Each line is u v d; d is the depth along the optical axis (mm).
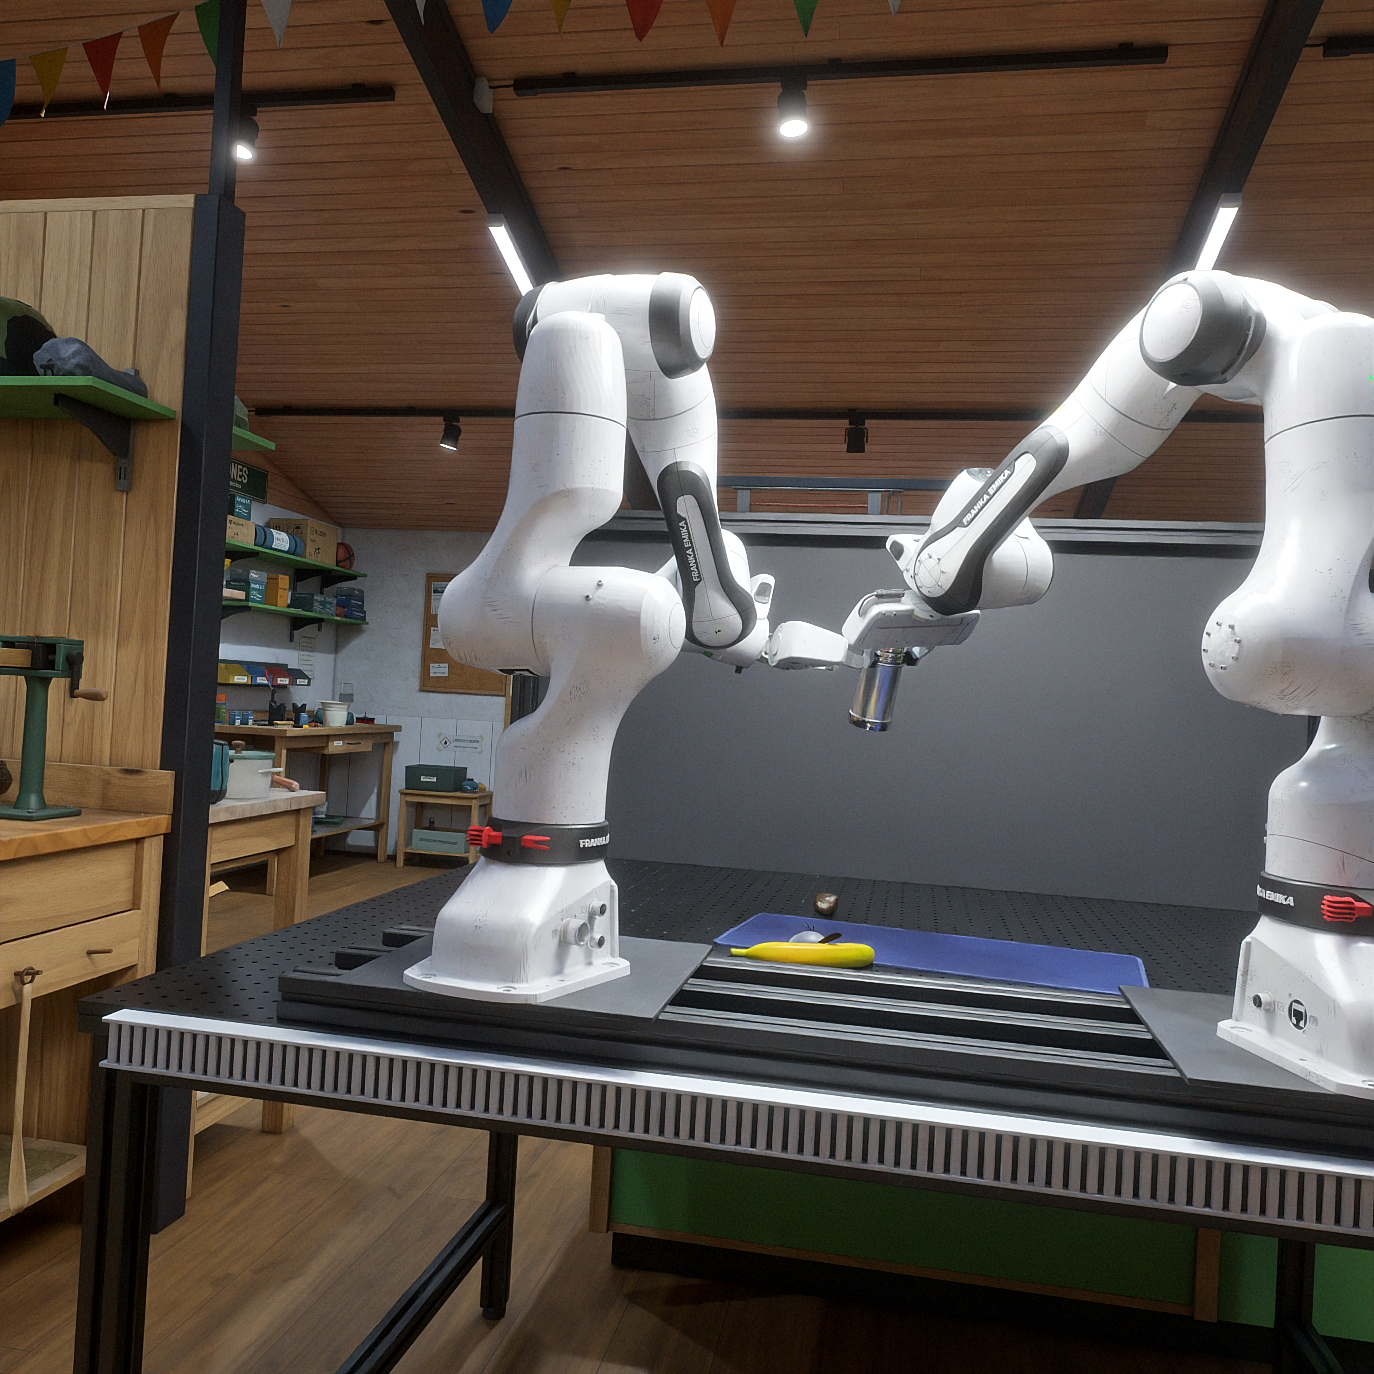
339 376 5718
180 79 3873
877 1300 2247
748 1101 900
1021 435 5599
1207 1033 978
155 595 2407
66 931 2106
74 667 2217
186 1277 2210
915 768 2044
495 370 5509
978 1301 2211
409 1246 2378
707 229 4348
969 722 2027
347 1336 2040
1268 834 987
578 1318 2140
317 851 7479
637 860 2140
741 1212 2264
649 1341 2076
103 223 2455
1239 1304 2089
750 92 3675
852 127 3775
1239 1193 828
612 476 1089
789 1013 1041
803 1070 934
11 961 1977
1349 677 915
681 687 2133
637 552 2157
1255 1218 825
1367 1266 2051
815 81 3605
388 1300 2166
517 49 3602
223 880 6460
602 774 1092
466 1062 948
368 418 6124
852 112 3713
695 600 1388
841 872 2065
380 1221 2482
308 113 3967
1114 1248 2132
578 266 4650
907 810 2044
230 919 5446
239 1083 988
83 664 2435
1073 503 6250
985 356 4975
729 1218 2268
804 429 5760
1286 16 3014
